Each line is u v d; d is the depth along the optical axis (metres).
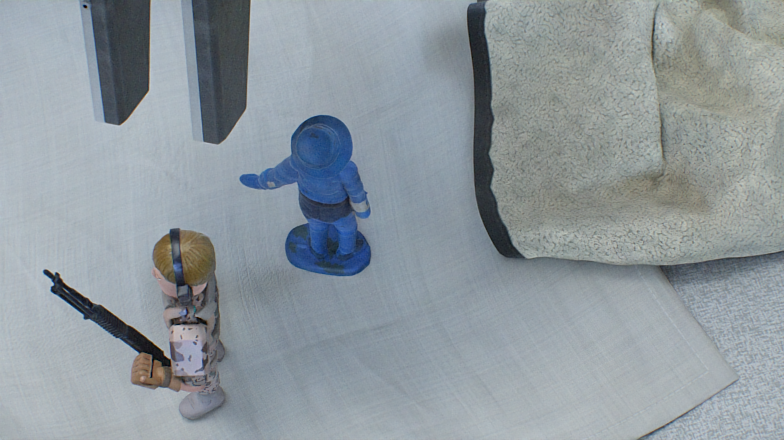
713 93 0.654
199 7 0.472
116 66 0.496
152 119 0.663
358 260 0.632
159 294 0.628
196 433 0.603
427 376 0.614
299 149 0.566
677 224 0.618
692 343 0.620
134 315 0.624
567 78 0.658
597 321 0.624
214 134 0.501
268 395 0.610
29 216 0.643
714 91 0.654
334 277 0.632
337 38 0.682
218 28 0.478
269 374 0.614
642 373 0.614
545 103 0.659
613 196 0.643
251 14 0.687
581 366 0.615
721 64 0.652
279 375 0.613
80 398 0.608
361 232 0.641
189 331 0.542
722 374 0.614
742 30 0.665
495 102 0.664
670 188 0.645
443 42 0.681
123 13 0.490
